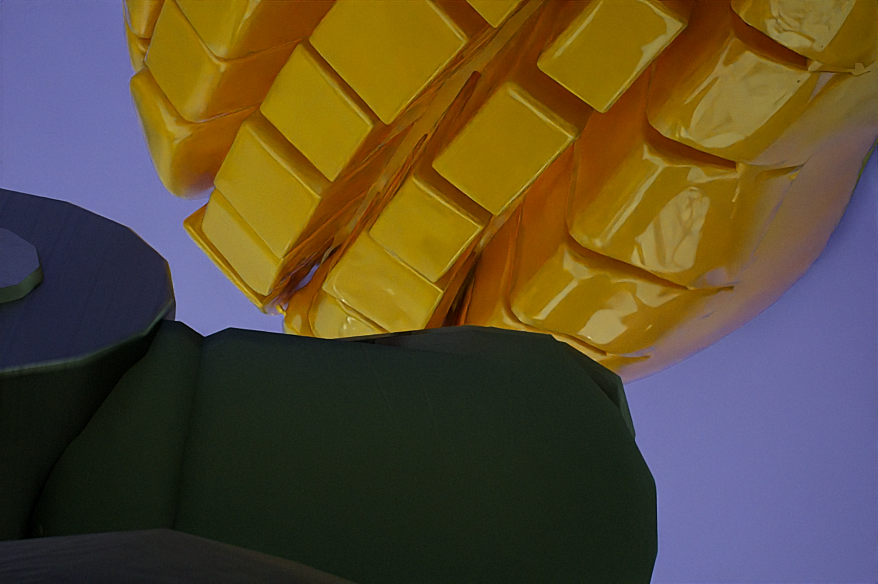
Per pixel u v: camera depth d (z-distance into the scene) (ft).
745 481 0.682
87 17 0.811
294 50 0.550
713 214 0.538
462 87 0.561
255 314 0.846
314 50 0.548
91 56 0.825
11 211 0.303
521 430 0.278
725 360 0.655
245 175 0.592
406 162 0.587
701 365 0.665
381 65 0.531
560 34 0.495
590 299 0.566
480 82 0.546
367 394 0.277
